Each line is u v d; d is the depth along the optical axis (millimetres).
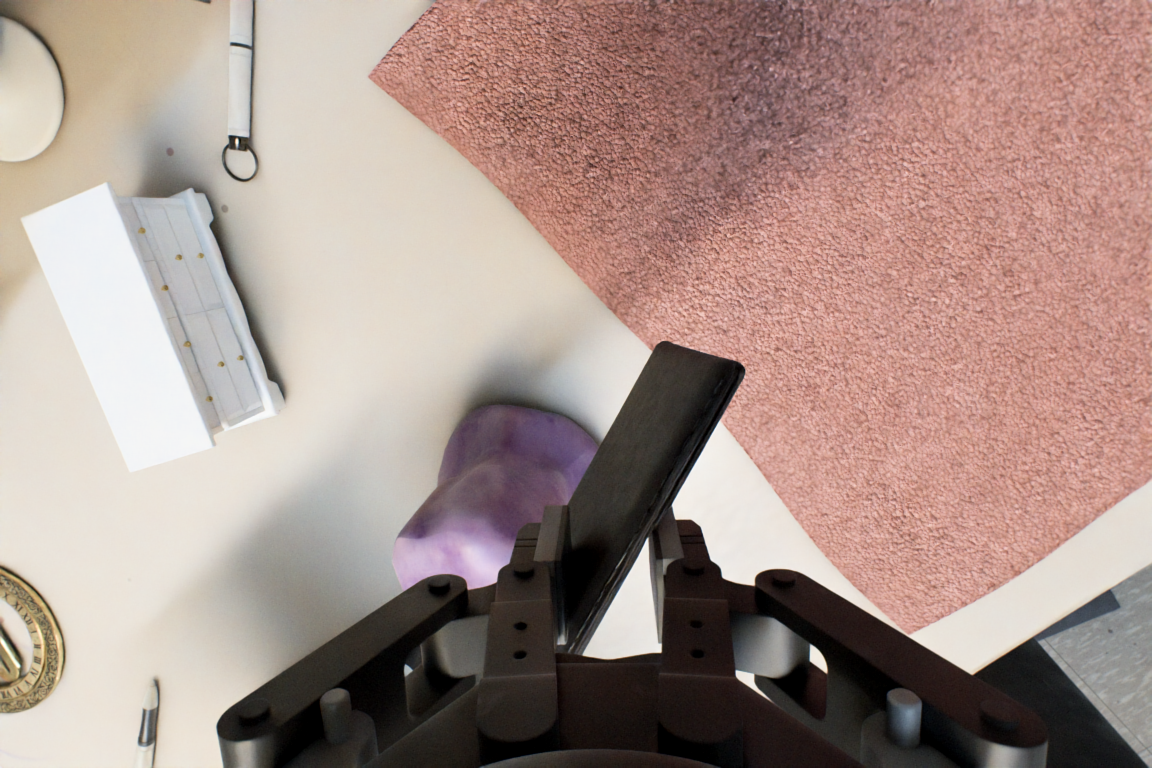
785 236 326
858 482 344
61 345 406
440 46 332
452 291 361
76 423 415
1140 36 288
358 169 356
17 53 363
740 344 339
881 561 349
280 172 363
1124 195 301
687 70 318
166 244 331
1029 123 301
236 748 113
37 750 475
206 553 420
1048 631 1242
